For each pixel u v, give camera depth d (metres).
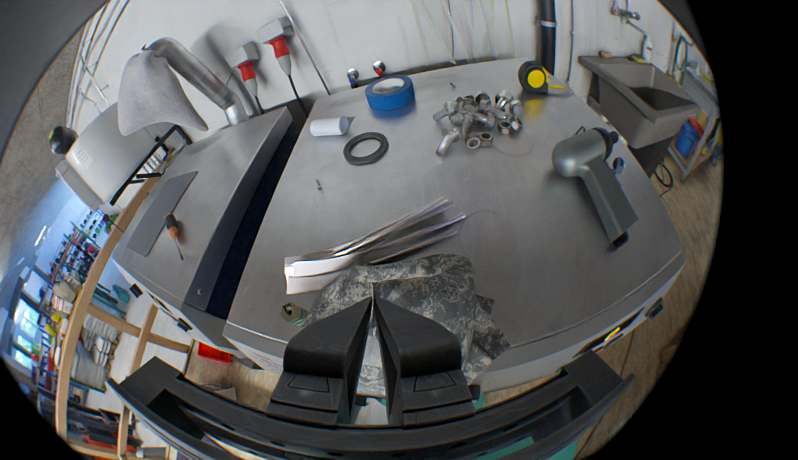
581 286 0.107
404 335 0.057
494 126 0.324
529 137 0.273
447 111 0.348
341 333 0.063
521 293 0.146
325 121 0.474
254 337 0.216
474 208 0.243
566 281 0.123
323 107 0.628
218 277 0.387
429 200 0.281
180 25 0.780
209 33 0.817
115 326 0.639
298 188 0.403
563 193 0.187
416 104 0.462
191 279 0.324
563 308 0.107
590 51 0.477
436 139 0.359
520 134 0.286
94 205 0.691
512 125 0.291
